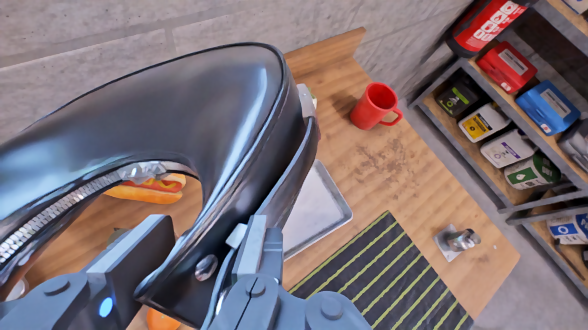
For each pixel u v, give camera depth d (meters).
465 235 0.543
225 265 0.097
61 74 0.335
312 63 0.656
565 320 1.596
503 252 0.615
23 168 0.175
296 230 0.517
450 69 1.620
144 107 0.192
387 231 0.564
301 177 0.136
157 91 0.195
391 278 0.525
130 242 0.085
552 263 1.743
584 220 1.549
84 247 0.427
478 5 1.021
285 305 0.066
